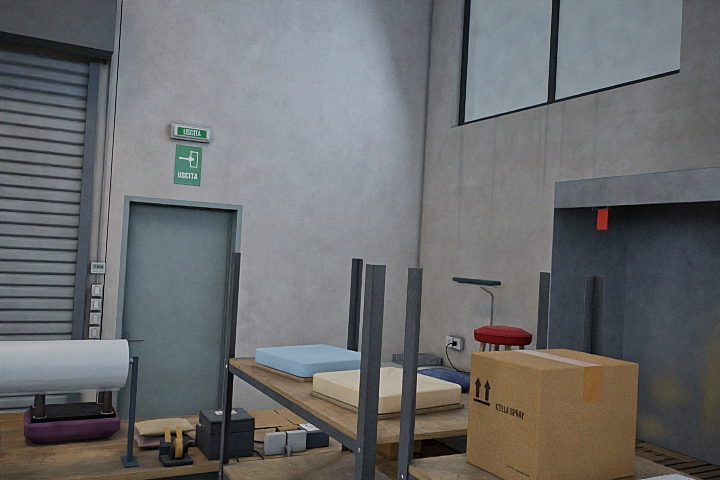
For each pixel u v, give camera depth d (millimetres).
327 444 3040
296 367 2094
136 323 4924
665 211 3422
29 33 4056
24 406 4376
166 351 5031
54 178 4469
